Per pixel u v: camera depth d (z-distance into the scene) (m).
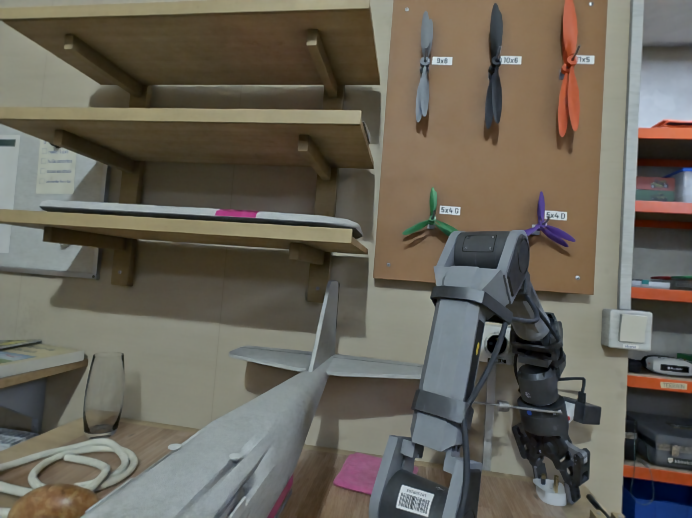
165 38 0.719
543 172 0.769
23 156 0.976
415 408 0.385
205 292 0.895
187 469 0.267
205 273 0.897
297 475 0.692
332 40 0.686
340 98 0.843
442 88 0.807
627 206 0.761
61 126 0.703
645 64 2.087
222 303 0.887
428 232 0.795
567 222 0.757
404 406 0.815
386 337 0.828
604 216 0.777
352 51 0.714
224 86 0.916
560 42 0.778
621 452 0.749
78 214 0.652
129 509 0.220
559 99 0.745
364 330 0.836
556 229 0.719
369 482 0.670
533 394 0.655
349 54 0.725
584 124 0.762
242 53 0.749
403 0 0.830
